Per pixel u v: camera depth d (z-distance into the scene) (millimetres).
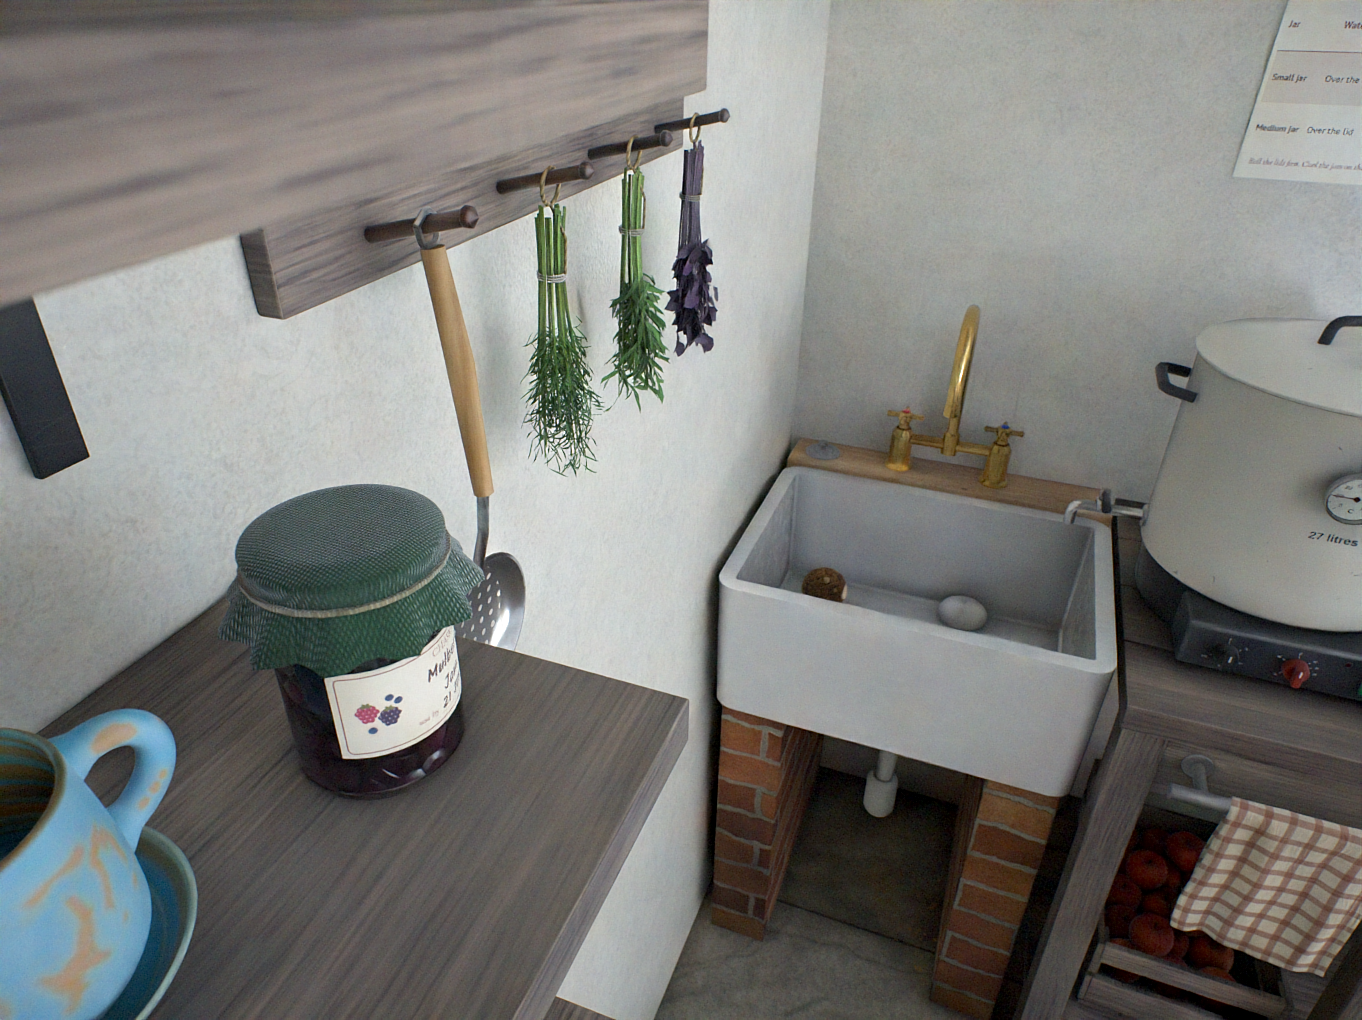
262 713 438
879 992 1832
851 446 1878
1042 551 1694
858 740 1522
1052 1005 1611
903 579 1827
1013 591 1753
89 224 117
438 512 376
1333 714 1234
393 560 344
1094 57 1426
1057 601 1730
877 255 1685
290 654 340
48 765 305
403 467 657
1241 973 1696
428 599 357
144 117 121
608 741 425
